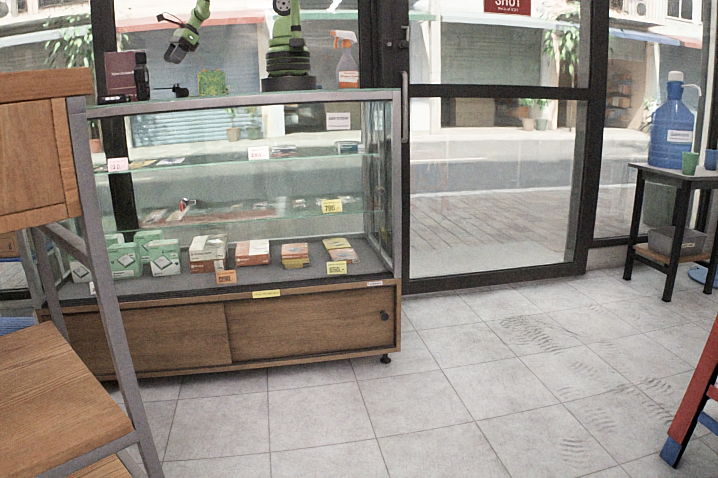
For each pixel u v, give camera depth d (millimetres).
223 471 1159
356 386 1536
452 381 1543
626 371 1524
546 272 2327
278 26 1363
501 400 1427
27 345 860
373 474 1150
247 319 1512
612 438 1210
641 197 2167
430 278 2218
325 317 1563
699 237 2038
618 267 2491
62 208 531
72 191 538
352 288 1527
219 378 1587
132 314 1415
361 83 1975
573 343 1736
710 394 967
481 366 1623
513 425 1307
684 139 1936
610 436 1219
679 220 1911
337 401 1459
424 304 2135
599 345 1708
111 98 1256
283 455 1223
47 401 685
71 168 531
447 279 2226
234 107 1284
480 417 1354
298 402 1456
